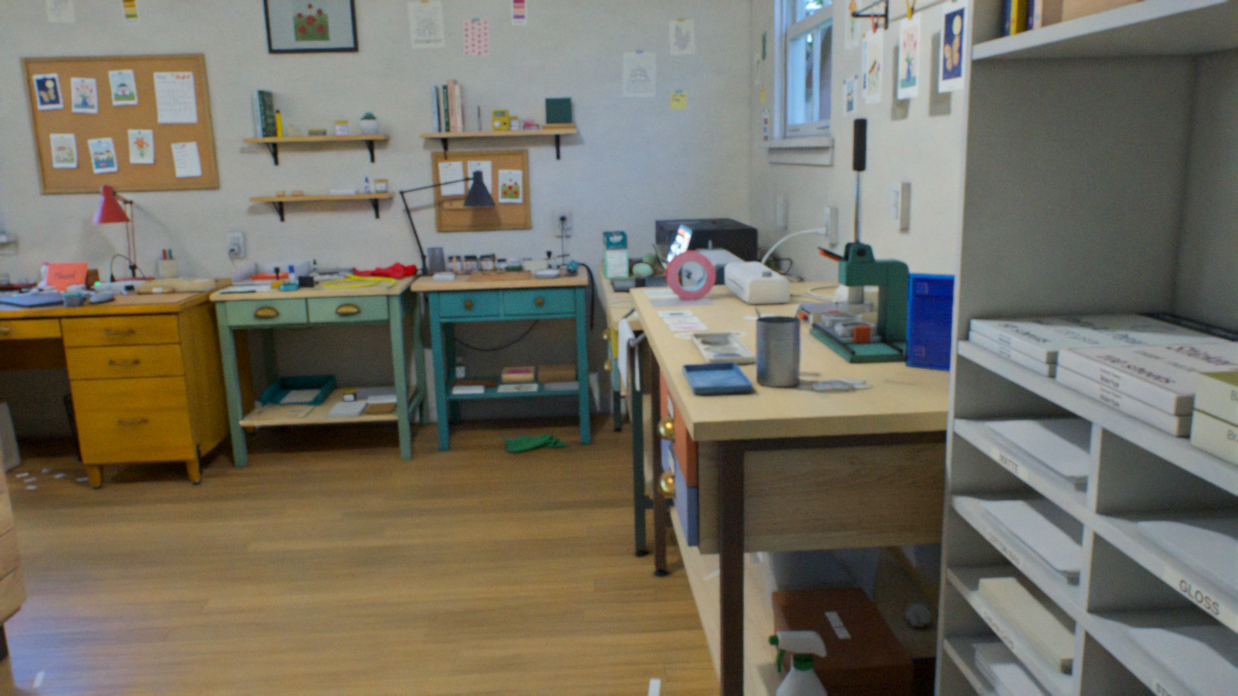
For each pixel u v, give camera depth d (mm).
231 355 3916
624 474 3795
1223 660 911
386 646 2512
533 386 4280
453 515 3415
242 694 2306
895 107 2480
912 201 2384
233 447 3998
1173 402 876
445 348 4492
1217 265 1243
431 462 4014
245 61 4242
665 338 2021
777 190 3911
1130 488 997
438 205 4404
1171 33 997
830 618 1918
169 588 2894
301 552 3131
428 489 3689
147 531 3349
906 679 1745
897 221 2424
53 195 4319
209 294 3930
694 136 4417
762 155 4182
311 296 3862
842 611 1945
